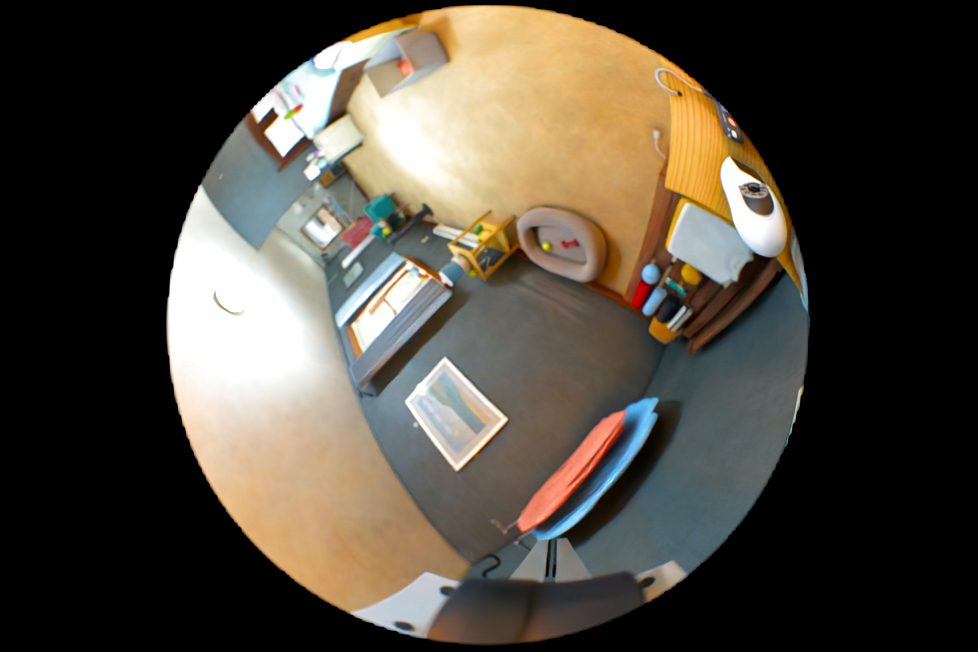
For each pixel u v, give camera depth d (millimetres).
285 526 250
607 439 572
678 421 464
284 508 339
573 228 1100
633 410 736
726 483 103
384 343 1759
